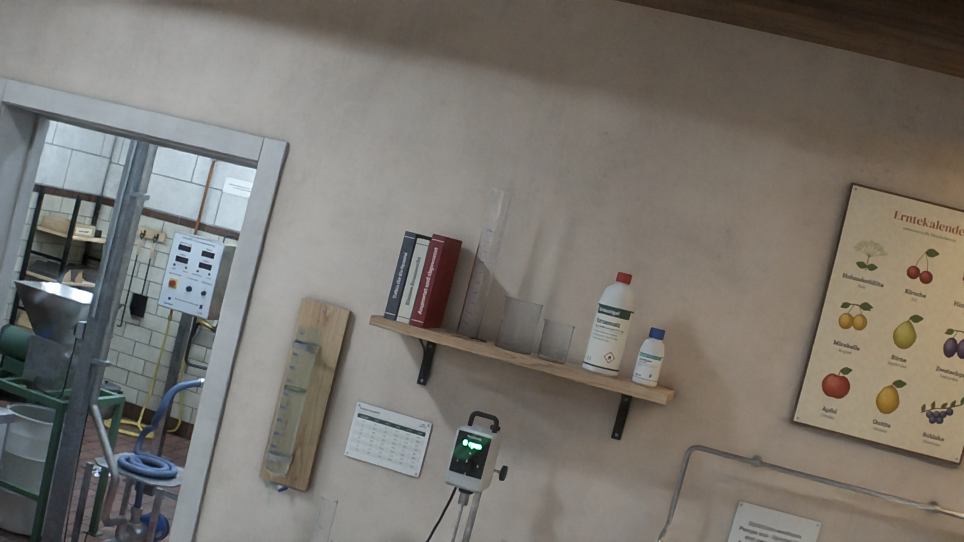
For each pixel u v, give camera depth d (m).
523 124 2.986
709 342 2.854
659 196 2.898
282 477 3.073
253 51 3.170
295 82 3.137
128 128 3.236
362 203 3.076
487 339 2.983
